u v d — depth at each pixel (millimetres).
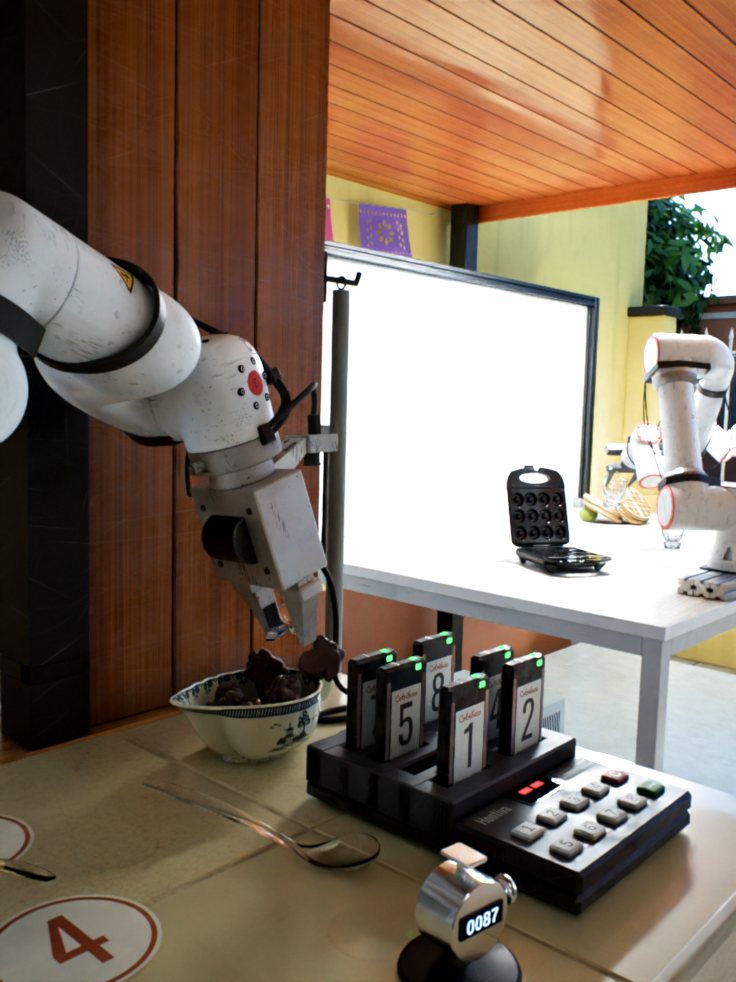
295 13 979
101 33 811
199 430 708
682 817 676
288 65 978
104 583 864
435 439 3249
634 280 4798
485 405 3457
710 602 2078
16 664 813
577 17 1766
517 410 3622
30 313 540
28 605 791
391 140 2636
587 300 3893
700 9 1713
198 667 958
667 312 4630
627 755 2752
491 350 3455
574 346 3905
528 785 684
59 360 597
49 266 536
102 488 853
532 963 517
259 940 532
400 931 545
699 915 570
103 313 577
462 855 497
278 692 790
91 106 810
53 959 507
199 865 616
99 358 597
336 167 2958
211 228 921
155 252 874
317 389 1054
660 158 2745
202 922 549
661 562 2607
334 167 2959
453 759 654
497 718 751
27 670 813
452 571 2381
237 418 704
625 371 4810
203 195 910
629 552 2774
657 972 511
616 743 2849
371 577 2389
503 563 2522
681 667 3711
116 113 830
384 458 3054
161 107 865
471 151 2728
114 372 614
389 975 503
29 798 711
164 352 623
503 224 3852
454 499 3364
